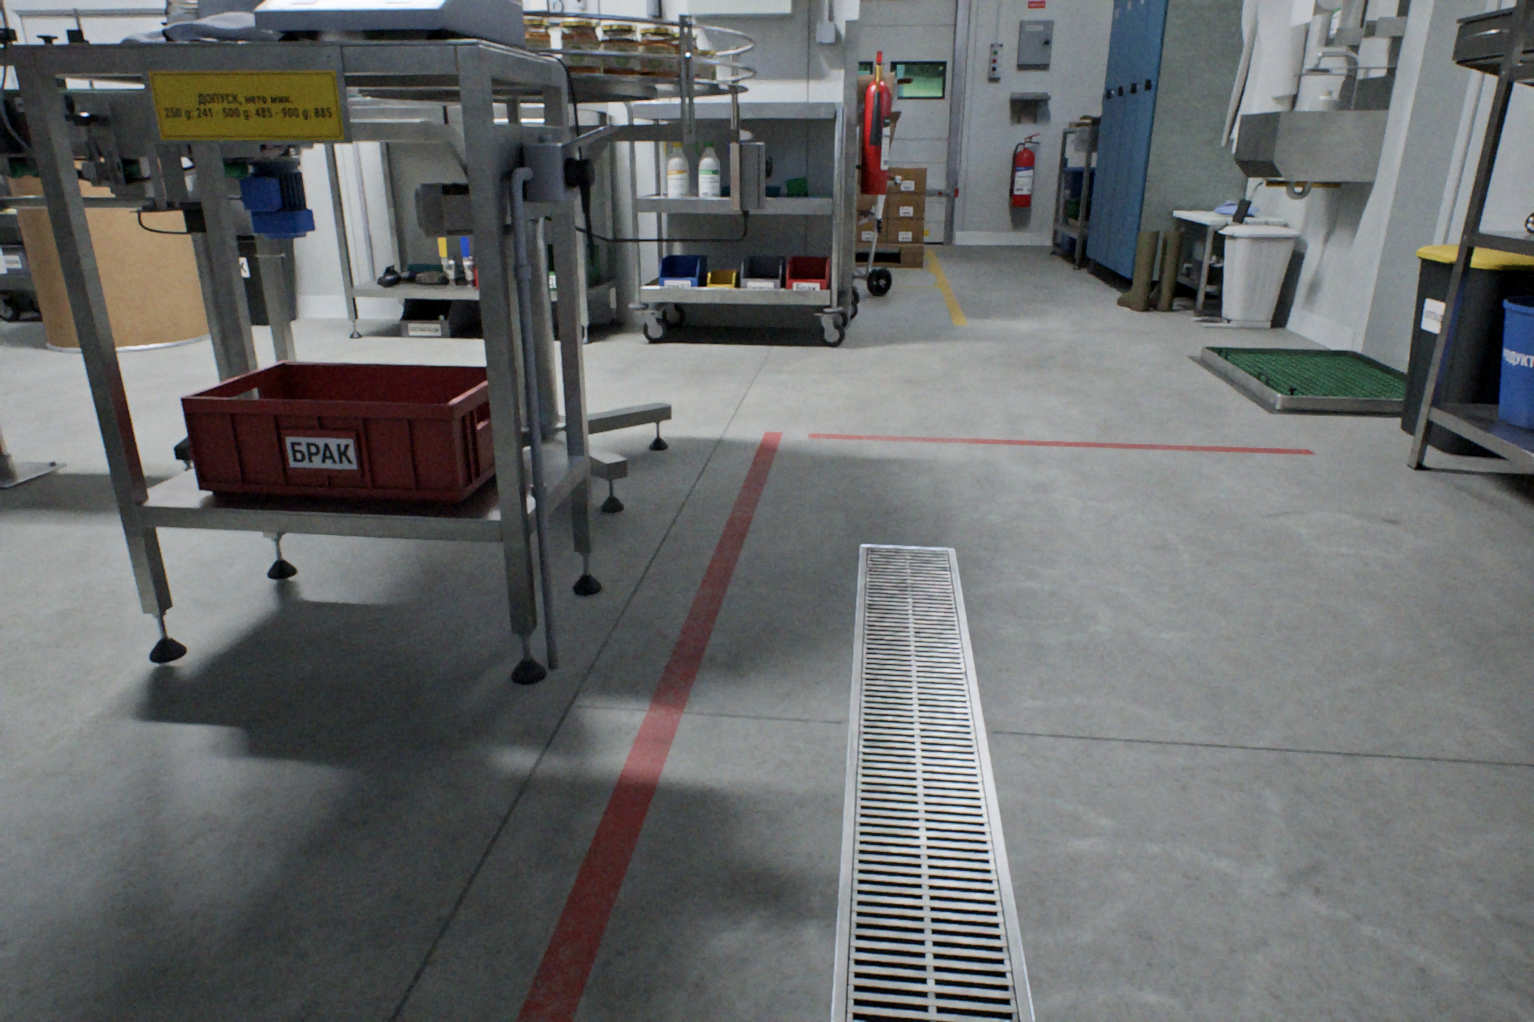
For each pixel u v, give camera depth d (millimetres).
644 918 1010
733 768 1254
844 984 932
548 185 1323
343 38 1293
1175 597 1735
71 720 1355
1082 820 1159
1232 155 4857
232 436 1419
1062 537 2000
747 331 4224
